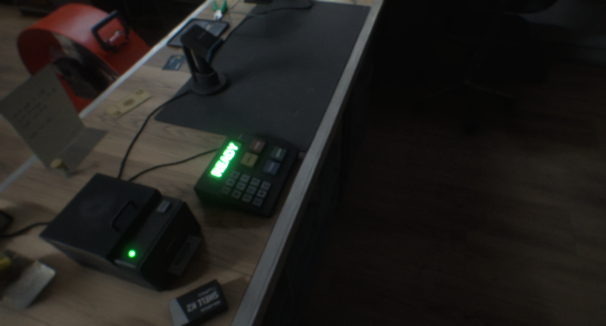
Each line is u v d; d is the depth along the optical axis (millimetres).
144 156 822
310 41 1134
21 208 734
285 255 683
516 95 2016
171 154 823
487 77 2298
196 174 779
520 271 1427
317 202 1120
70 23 1455
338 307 1357
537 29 2288
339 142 1286
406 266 1458
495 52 2359
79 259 591
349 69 1027
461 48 2223
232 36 1173
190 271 628
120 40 1502
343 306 1359
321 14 1254
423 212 1629
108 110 936
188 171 786
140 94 978
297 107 916
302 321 1328
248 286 606
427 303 1356
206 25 1224
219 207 718
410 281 1415
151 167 798
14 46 2789
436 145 1909
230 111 915
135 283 603
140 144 849
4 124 2156
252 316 573
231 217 701
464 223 1583
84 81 1580
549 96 2149
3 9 3252
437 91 2032
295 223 707
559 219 1579
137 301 596
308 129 859
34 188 769
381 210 1645
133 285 615
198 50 861
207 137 857
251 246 657
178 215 588
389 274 1438
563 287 1378
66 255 600
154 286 573
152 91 989
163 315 579
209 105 935
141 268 523
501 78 2286
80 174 792
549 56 2397
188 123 890
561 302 1340
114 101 965
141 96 972
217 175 719
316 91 958
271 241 662
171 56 1105
